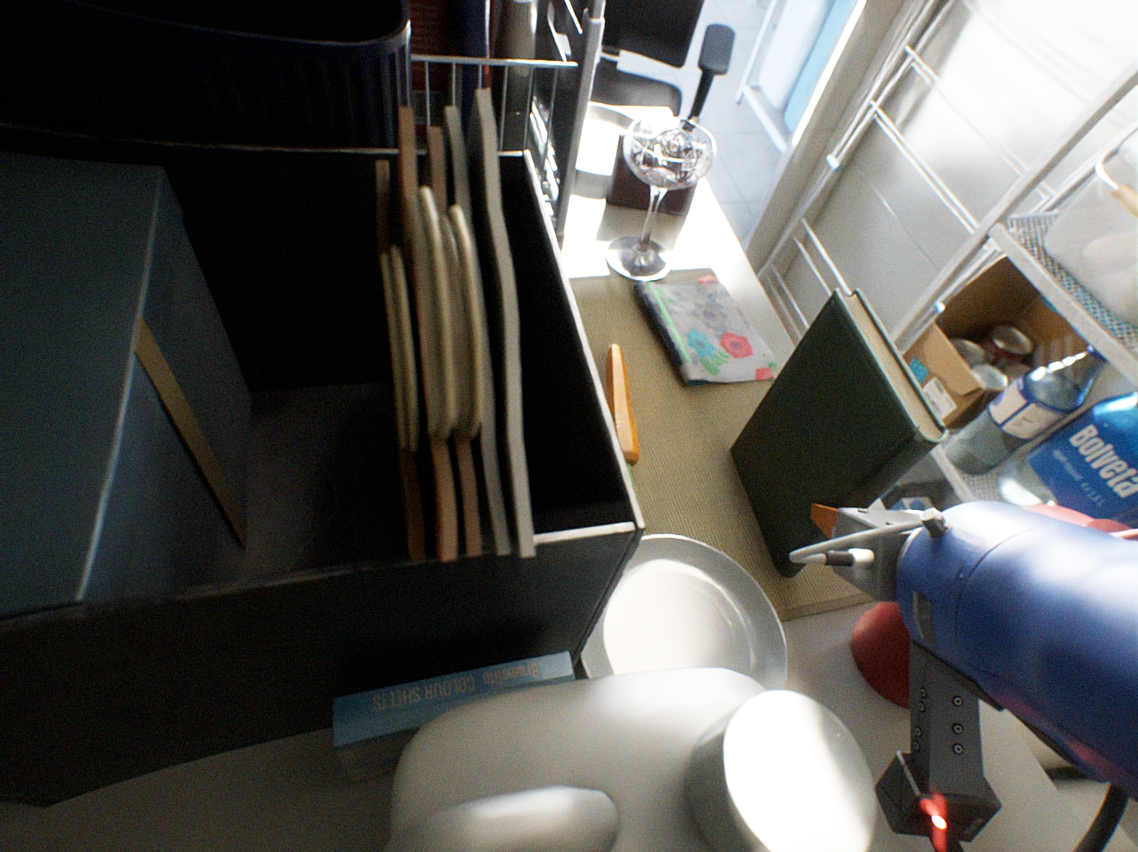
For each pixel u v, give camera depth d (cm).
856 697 52.2
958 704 36.9
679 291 75.2
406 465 24.5
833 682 52.5
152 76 38.7
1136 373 98.5
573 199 84.0
